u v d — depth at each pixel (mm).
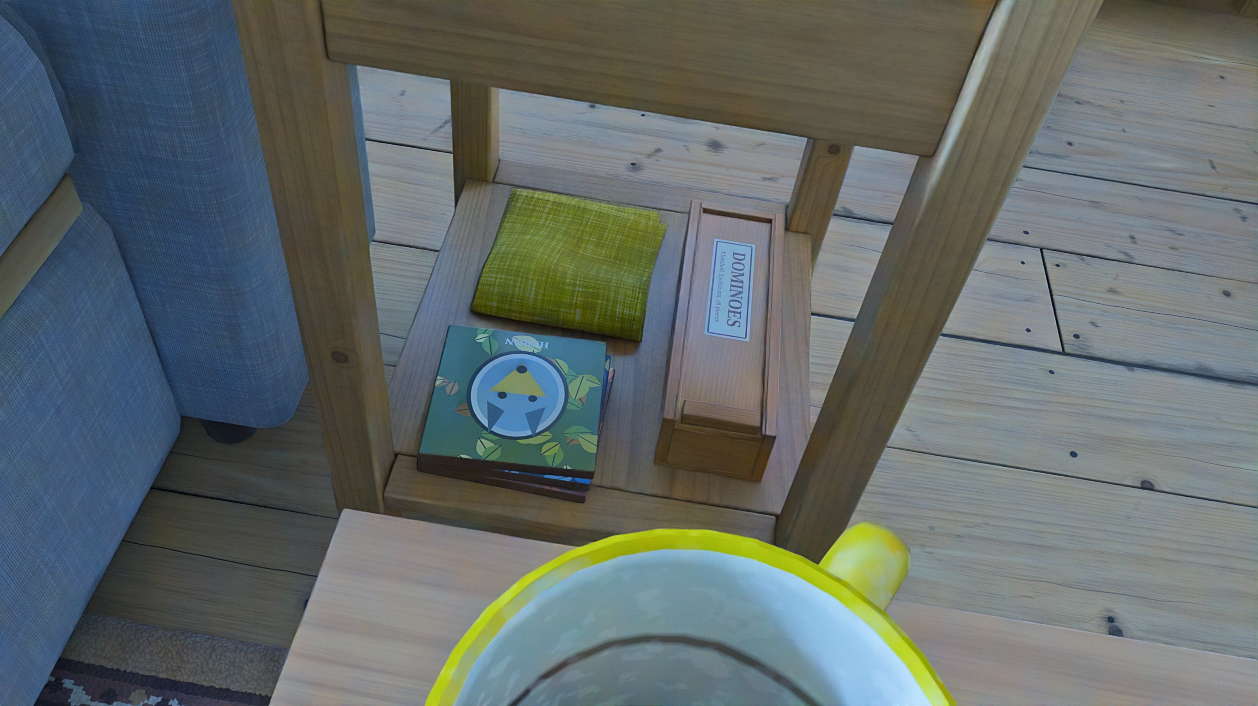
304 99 382
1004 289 990
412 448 602
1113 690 263
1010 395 898
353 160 428
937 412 875
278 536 732
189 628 680
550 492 584
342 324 474
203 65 475
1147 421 894
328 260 444
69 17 453
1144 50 1330
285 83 377
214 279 567
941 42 340
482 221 740
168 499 743
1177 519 825
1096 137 1183
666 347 676
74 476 540
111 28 455
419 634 254
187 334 606
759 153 1096
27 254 467
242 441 774
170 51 462
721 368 610
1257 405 920
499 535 275
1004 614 751
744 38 348
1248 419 908
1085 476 845
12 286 460
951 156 364
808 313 711
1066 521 813
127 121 492
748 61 354
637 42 354
